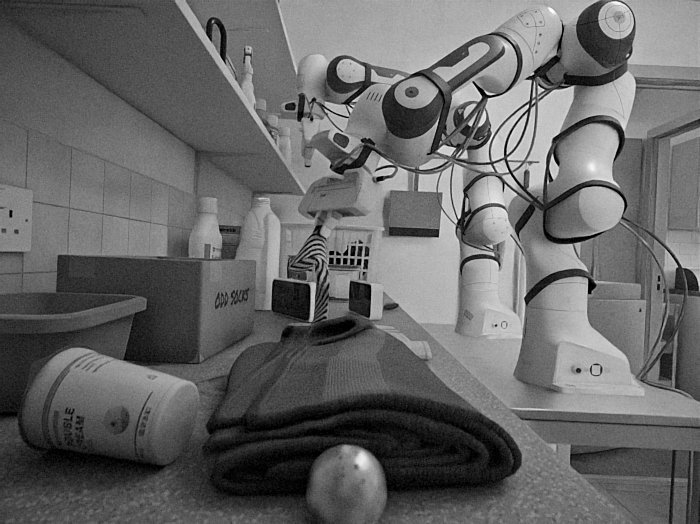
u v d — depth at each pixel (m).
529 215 0.903
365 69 1.276
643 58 2.278
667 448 0.712
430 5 2.274
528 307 0.897
